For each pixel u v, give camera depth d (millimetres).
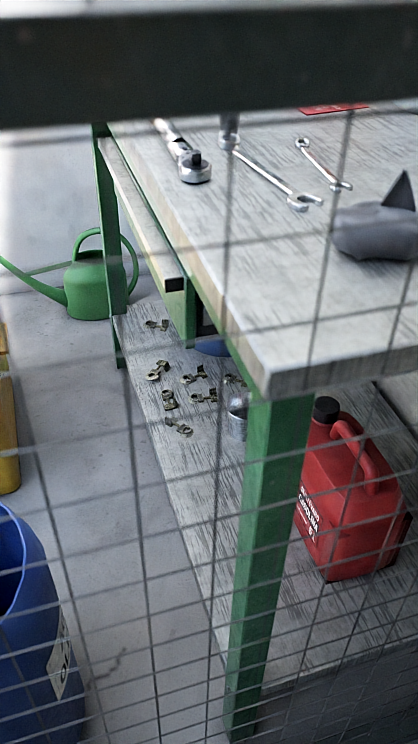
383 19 241
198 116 244
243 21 226
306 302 540
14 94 218
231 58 233
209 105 242
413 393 1363
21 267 2082
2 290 2116
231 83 239
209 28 224
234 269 581
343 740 1022
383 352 493
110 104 231
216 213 674
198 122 913
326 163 795
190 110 241
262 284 561
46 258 2089
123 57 221
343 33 240
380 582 1074
